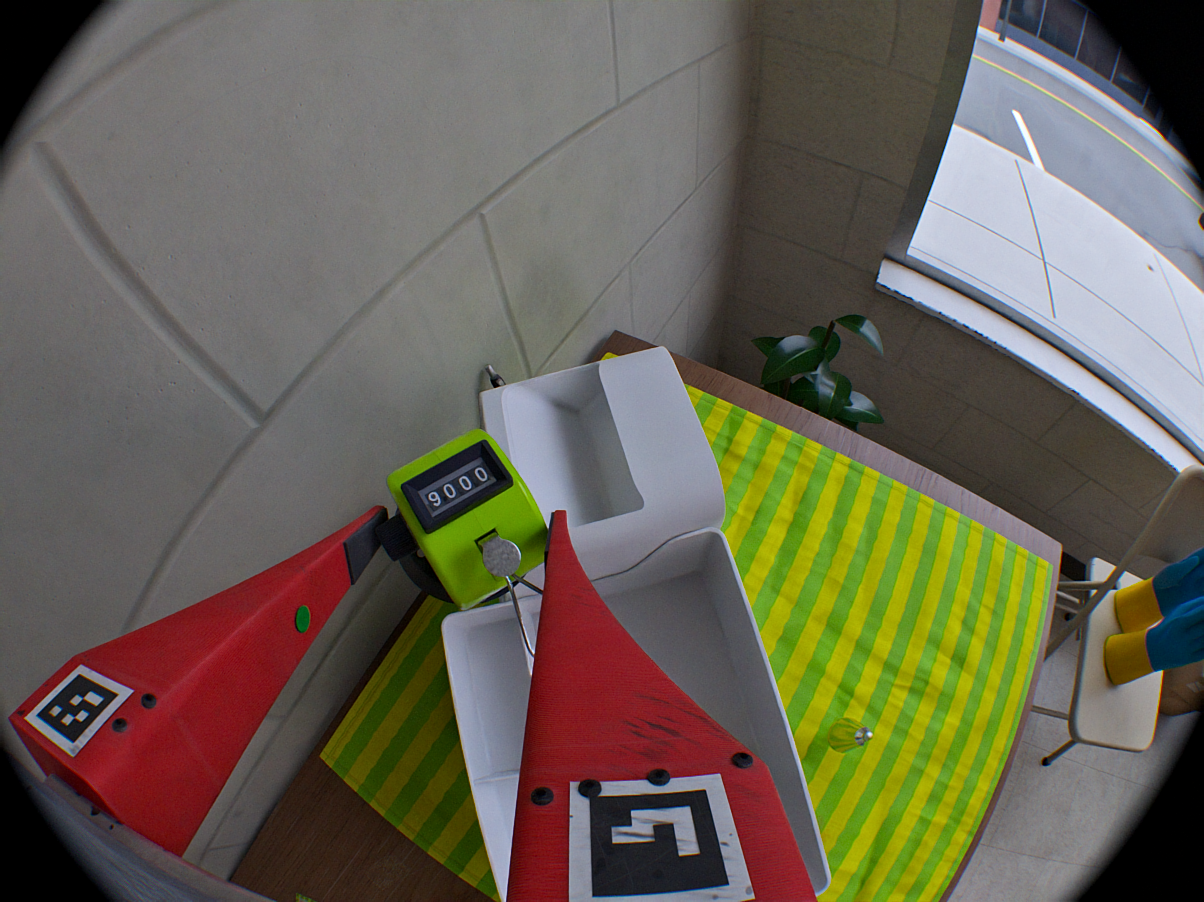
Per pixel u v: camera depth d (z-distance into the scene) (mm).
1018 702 313
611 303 573
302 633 95
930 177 636
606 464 286
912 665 358
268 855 303
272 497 263
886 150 602
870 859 273
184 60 105
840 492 453
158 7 77
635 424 245
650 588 303
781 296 996
